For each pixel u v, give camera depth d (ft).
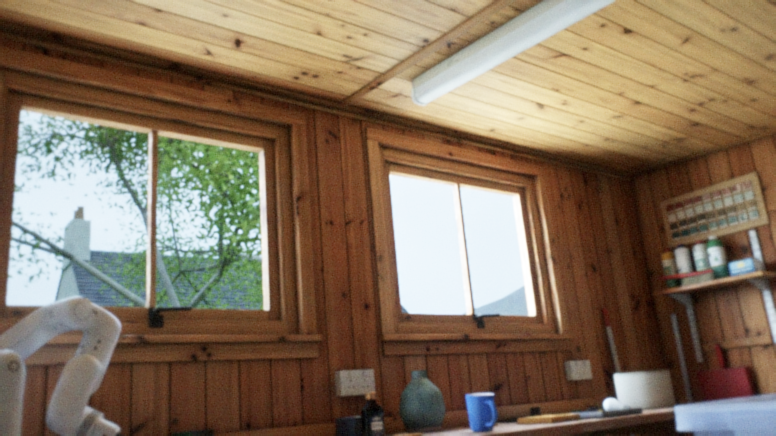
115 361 6.244
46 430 5.793
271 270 7.721
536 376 9.671
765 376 10.390
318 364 7.573
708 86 8.716
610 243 11.705
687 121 9.946
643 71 8.169
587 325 10.698
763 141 10.761
